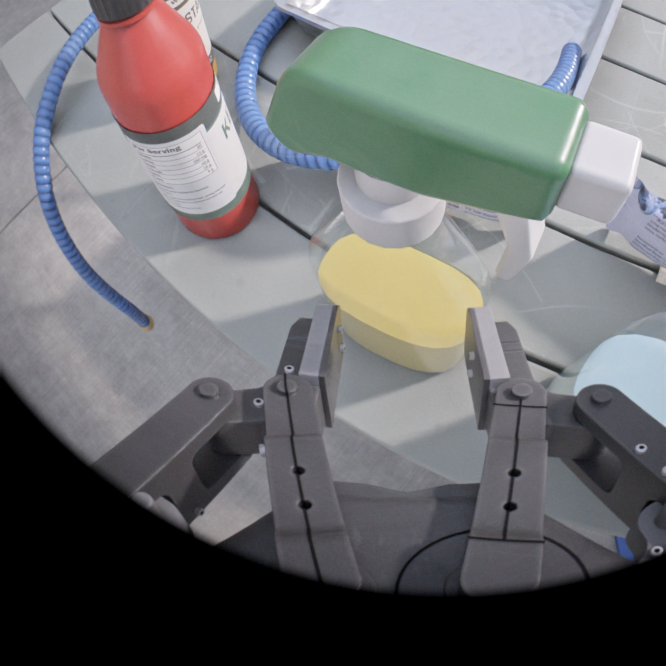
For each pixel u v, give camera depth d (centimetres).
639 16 49.1
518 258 13.0
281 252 28.2
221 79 38.9
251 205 29.1
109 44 18.6
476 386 11.1
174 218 28.8
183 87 20.7
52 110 31.8
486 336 12.0
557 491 17.4
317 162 27.9
